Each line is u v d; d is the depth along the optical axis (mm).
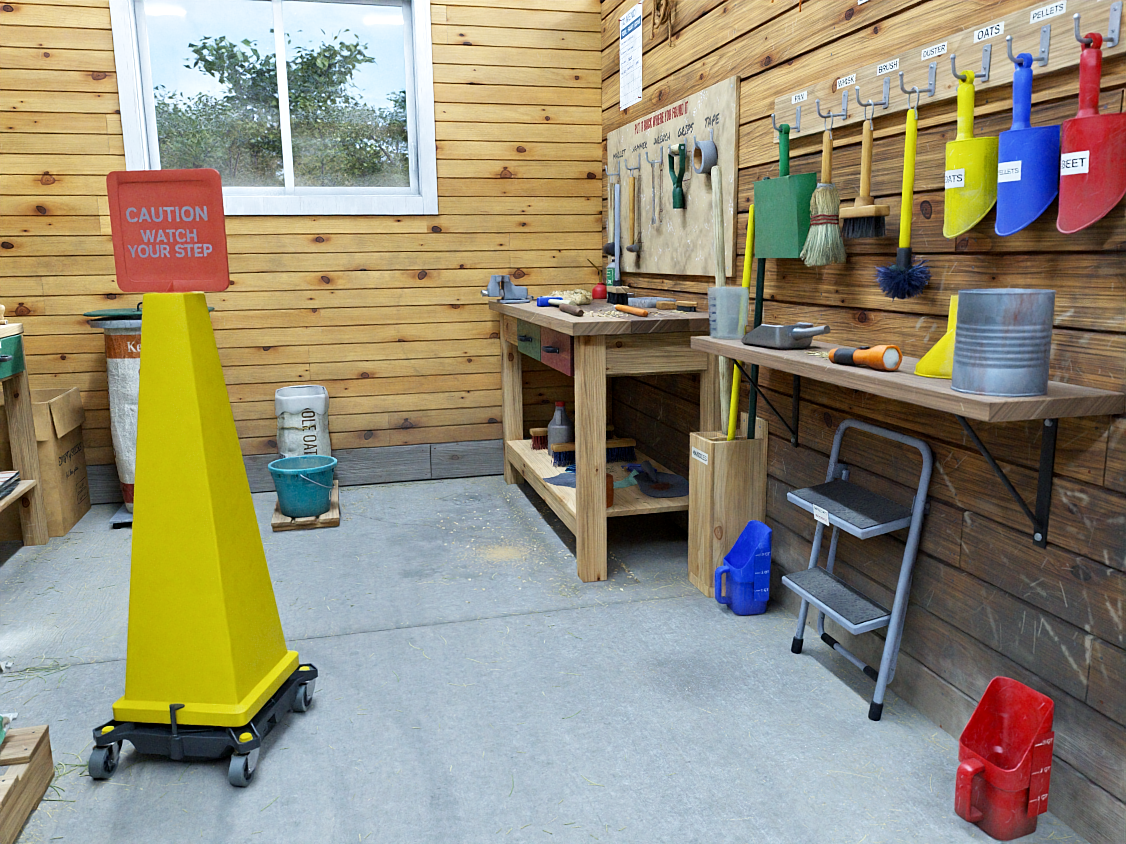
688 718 2156
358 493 4260
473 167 4262
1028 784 1668
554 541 3504
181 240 1890
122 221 1896
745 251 2725
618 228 3744
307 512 3711
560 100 4308
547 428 4147
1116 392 1555
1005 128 1784
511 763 1975
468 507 3996
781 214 2499
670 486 3398
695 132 3233
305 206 4089
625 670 2409
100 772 1908
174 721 1922
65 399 3751
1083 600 1664
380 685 2344
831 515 2179
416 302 4310
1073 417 1662
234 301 4103
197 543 1913
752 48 2807
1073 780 1714
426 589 3017
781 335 2284
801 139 2550
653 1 3421
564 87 4311
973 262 1896
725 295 2891
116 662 2499
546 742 2058
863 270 2291
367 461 4388
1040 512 1746
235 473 2016
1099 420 1605
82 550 3474
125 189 1882
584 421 2954
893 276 1984
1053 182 1638
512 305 3832
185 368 1879
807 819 1766
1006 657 1882
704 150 3047
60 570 3252
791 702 2226
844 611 2173
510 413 4324
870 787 1868
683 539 3507
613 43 4156
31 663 2500
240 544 2010
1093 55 1484
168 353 1881
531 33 4218
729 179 2983
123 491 3791
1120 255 1544
